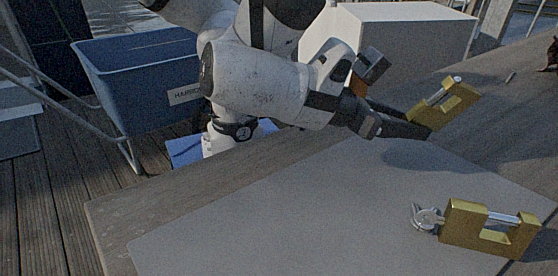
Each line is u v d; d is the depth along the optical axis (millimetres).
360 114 448
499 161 557
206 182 505
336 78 414
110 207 458
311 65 446
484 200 469
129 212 450
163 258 382
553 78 871
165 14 651
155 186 496
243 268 371
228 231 417
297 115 424
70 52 3160
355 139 604
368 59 442
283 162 550
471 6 3772
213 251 391
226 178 513
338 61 404
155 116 1659
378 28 1593
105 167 1907
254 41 428
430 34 1631
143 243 400
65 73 3203
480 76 885
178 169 532
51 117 2410
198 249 393
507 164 550
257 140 607
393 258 384
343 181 502
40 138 2225
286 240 405
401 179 507
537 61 984
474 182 502
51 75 3134
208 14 701
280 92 404
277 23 398
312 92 408
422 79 867
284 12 382
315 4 388
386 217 439
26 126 2274
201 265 374
